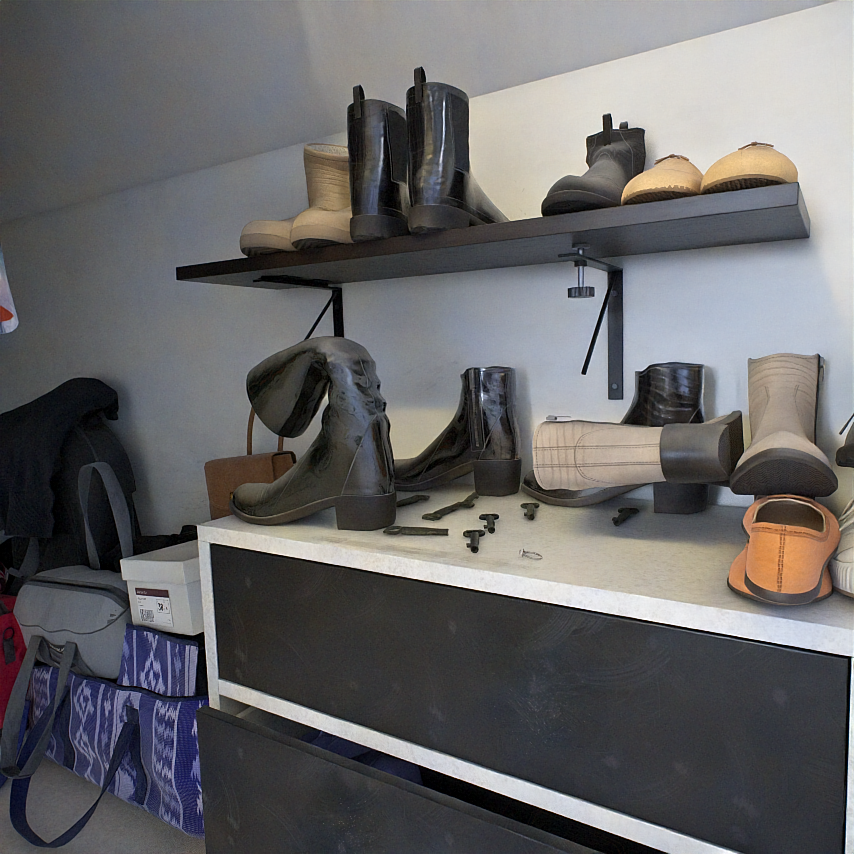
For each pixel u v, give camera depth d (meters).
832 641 0.511
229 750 0.847
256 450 1.401
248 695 0.879
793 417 0.723
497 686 0.674
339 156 1.090
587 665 0.620
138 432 1.610
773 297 0.864
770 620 0.532
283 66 1.122
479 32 0.967
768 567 0.484
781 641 0.530
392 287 1.176
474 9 0.941
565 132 0.985
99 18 1.160
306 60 1.098
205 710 0.874
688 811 0.583
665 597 0.580
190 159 1.386
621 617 0.599
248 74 1.159
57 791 1.154
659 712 0.588
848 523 0.599
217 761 0.862
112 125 1.375
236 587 0.869
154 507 1.607
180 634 1.074
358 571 0.756
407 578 0.724
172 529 1.579
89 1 1.137
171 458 1.554
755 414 0.786
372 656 0.758
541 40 0.948
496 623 0.667
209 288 1.426
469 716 0.696
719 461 0.641
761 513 0.672
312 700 0.816
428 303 1.141
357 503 0.830
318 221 0.925
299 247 0.977
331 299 1.224
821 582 0.508
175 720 1.004
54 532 1.472
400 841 0.710
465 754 0.703
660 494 0.871
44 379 1.808
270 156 1.296
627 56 0.928
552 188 0.749
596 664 0.615
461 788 0.948
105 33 1.183
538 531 0.807
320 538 0.808
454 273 1.108
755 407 0.790
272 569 0.830
